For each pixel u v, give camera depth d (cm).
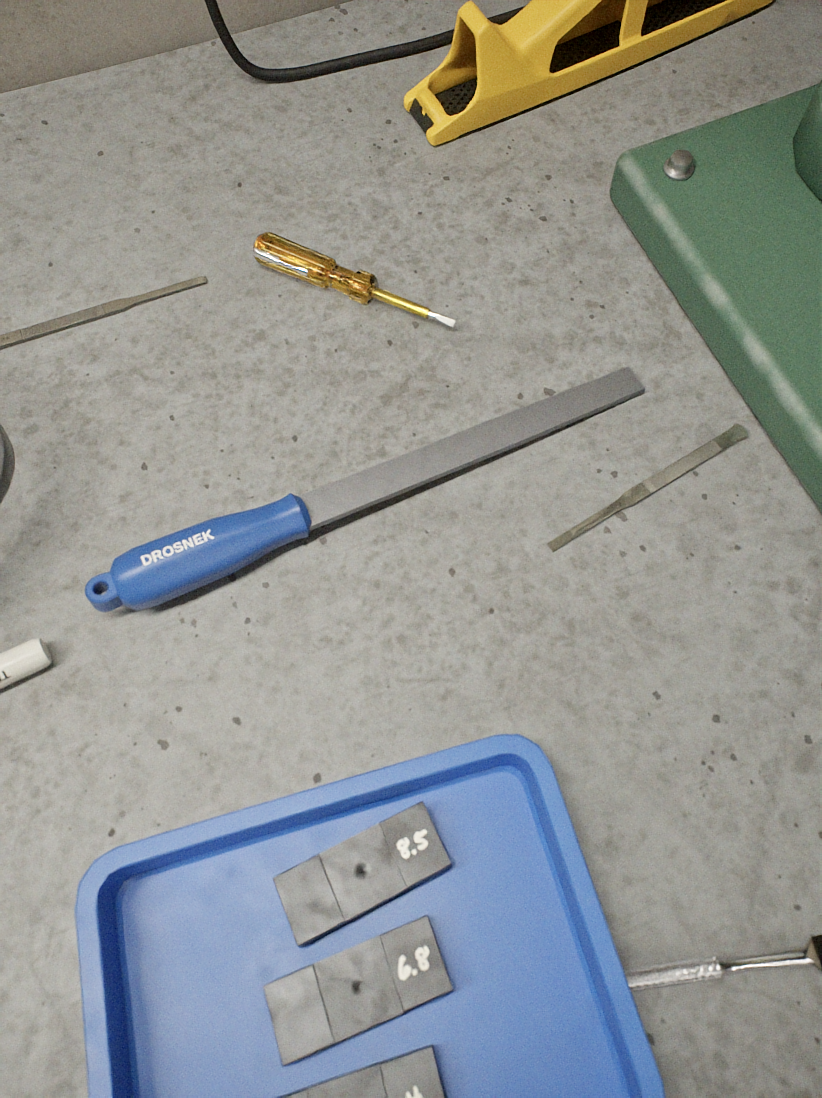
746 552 44.9
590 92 59.3
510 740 38.1
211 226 55.1
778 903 38.0
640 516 45.9
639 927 37.7
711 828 39.3
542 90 57.7
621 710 41.6
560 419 47.7
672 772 40.3
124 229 55.1
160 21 61.3
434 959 35.8
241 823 36.9
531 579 44.5
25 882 39.0
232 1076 35.4
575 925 37.0
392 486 45.6
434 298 52.4
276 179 56.7
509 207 55.3
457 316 51.7
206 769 40.8
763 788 40.0
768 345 46.0
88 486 47.4
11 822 40.1
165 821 39.9
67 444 48.5
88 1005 34.2
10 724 41.9
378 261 53.6
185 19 61.7
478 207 55.3
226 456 48.0
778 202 50.2
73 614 44.2
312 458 47.8
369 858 37.5
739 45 60.7
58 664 43.1
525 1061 35.4
